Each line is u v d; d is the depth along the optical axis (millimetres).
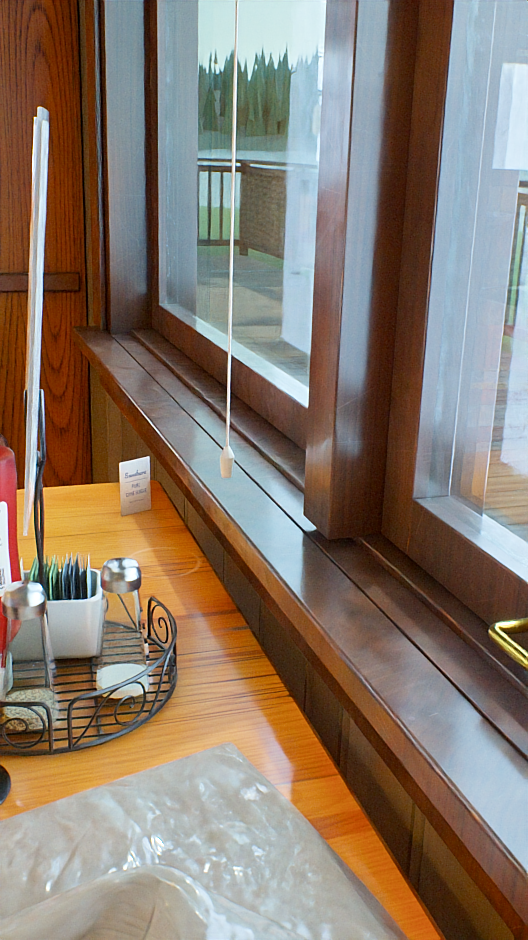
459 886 648
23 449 1997
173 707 718
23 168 1830
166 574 938
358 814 610
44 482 2034
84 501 1120
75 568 770
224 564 1138
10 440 1983
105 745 671
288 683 950
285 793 627
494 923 608
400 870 564
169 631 829
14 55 1766
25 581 652
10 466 669
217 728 694
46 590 773
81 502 1117
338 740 836
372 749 768
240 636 825
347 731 816
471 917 635
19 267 1883
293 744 679
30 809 605
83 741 675
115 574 681
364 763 785
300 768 653
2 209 1840
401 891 548
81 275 1926
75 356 1972
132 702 680
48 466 2026
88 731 686
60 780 633
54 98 1810
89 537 1020
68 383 1985
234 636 824
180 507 1326
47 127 544
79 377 1988
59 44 1784
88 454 2046
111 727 692
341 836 590
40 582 704
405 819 720
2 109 1787
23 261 1882
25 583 649
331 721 847
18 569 698
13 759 653
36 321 529
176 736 684
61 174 1855
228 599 891
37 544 694
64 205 1875
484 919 619
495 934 608
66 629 756
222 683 752
